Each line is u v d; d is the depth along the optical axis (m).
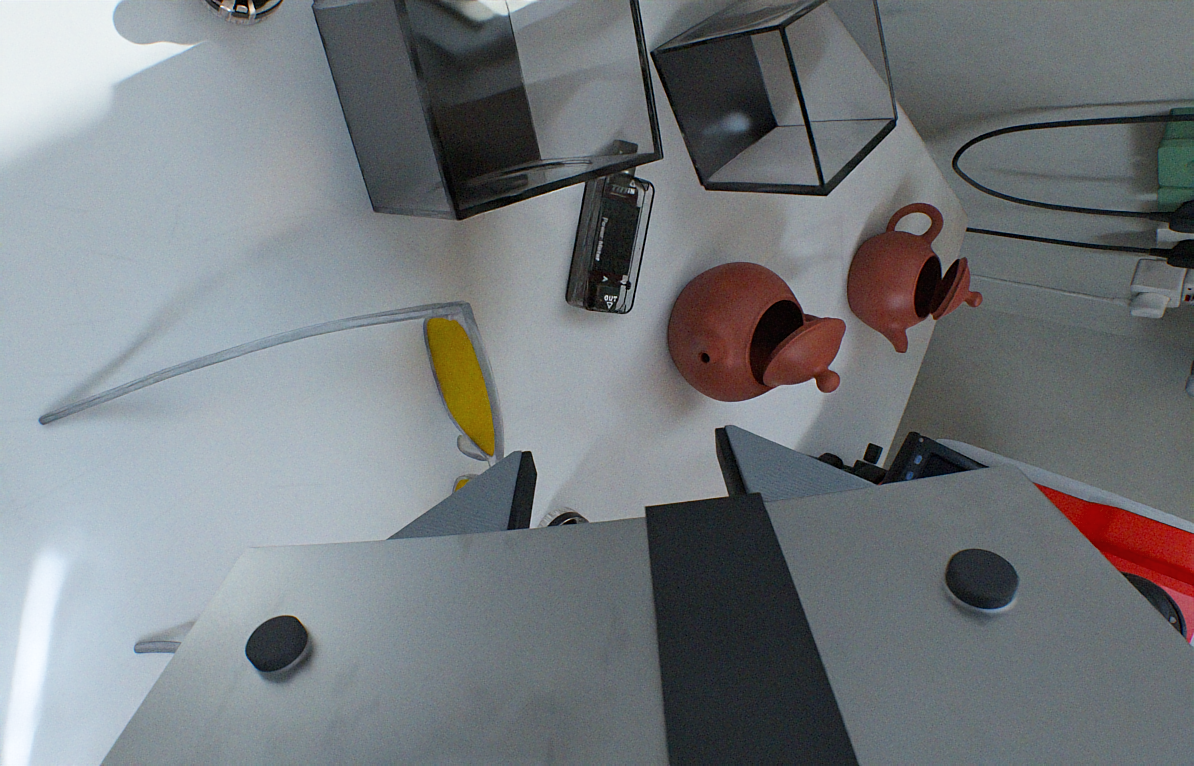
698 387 0.307
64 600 0.171
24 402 0.153
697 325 0.287
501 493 0.104
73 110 0.143
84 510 0.170
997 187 0.764
